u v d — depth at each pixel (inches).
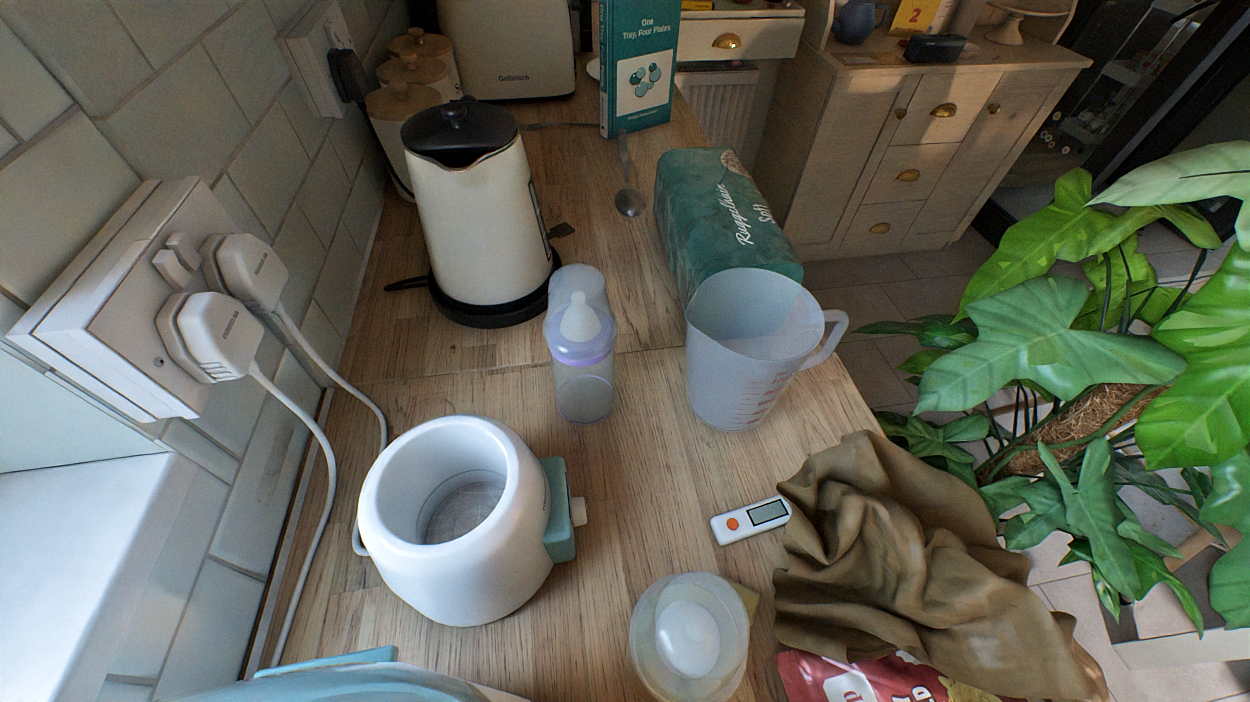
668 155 25.27
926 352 42.45
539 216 21.67
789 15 58.14
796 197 70.12
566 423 19.70
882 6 60.65
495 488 16.39
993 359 29.84
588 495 17.71
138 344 10.08
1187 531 53.94
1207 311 23.65
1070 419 33.90
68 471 11.99
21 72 9.80
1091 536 31.40
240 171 16.21
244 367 11.85
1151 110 62.63
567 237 27.94
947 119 64.37
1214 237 24.97
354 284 24.23
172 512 12.12
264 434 16.12
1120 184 22.39
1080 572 50.59
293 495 17.33
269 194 17.74
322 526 16.44
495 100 38.54
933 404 31.12
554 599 15.39
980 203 78.01
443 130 17.84
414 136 17.65
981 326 30.88
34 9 10.04
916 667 13.20
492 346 22.28
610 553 16.38
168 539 11.94
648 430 19.62
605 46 31.15
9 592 10.19
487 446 14.25
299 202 19.81
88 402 10.59
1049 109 66.10
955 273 82.74
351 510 17.05
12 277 9.20
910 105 61.72
